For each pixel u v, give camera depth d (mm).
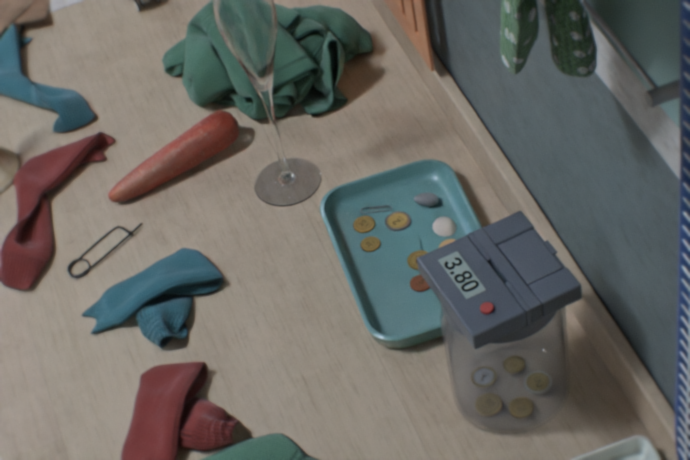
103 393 1414
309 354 1409
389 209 1514
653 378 1274
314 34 1646
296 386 1385
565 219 1363
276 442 1247
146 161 1581
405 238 1483
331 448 1331
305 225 1525
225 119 1594
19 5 1857
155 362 1431
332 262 1485
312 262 1489
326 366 1396
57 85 1743
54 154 1634
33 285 1525
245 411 1374
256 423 1363
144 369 1427
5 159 1638
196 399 1385
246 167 1597
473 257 1245
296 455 1238
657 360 1245
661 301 1182
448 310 1226
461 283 1227
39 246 1542
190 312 1468
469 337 1199
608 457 1269
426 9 1580
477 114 1535
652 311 1213
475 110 1537
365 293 1441
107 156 1643
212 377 1408
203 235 1537
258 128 1636
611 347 1306
